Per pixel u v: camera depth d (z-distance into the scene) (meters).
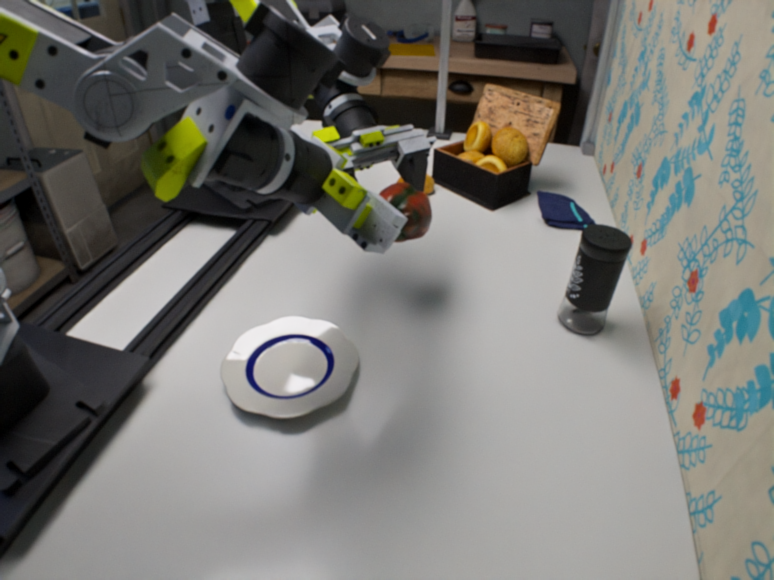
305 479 0.425
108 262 0.666
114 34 2.343
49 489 0.394
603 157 0.989
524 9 2.011
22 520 0.362
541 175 0.995
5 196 1.586
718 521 0.333
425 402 0.500
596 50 1.827
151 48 0.264
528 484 0.418
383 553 0.368
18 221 1.727
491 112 0.939
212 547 0.368
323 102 0.603
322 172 0.402
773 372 0.305
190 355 0.555
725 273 0.403
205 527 0.382
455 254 0.737
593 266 0.526
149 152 0.325
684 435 0.431
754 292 0.349
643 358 0.548
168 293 0.654
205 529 0.381
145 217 2.501
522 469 0.432
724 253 0.410
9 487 0.353
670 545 0.361
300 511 0.398
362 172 0.999
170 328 0.561
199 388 0.513
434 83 1.800
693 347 0.448
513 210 0.860
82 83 0.261
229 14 0.695
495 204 0.860
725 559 0.308
